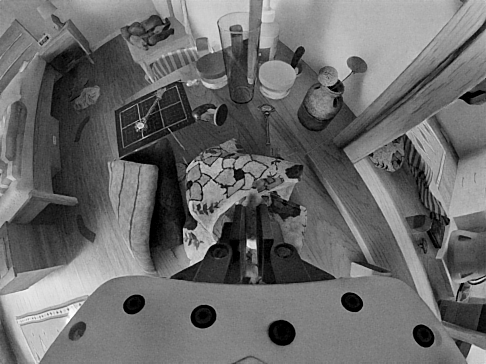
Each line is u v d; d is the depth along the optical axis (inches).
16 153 24.58
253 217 4.15
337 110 9.15
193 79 13.49
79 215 41.00
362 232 9.13
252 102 12.54
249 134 11.88
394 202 7.15
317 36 10.97
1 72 32.82
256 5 6.65
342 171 10.16
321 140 11.50
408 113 4.68
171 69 32.46
